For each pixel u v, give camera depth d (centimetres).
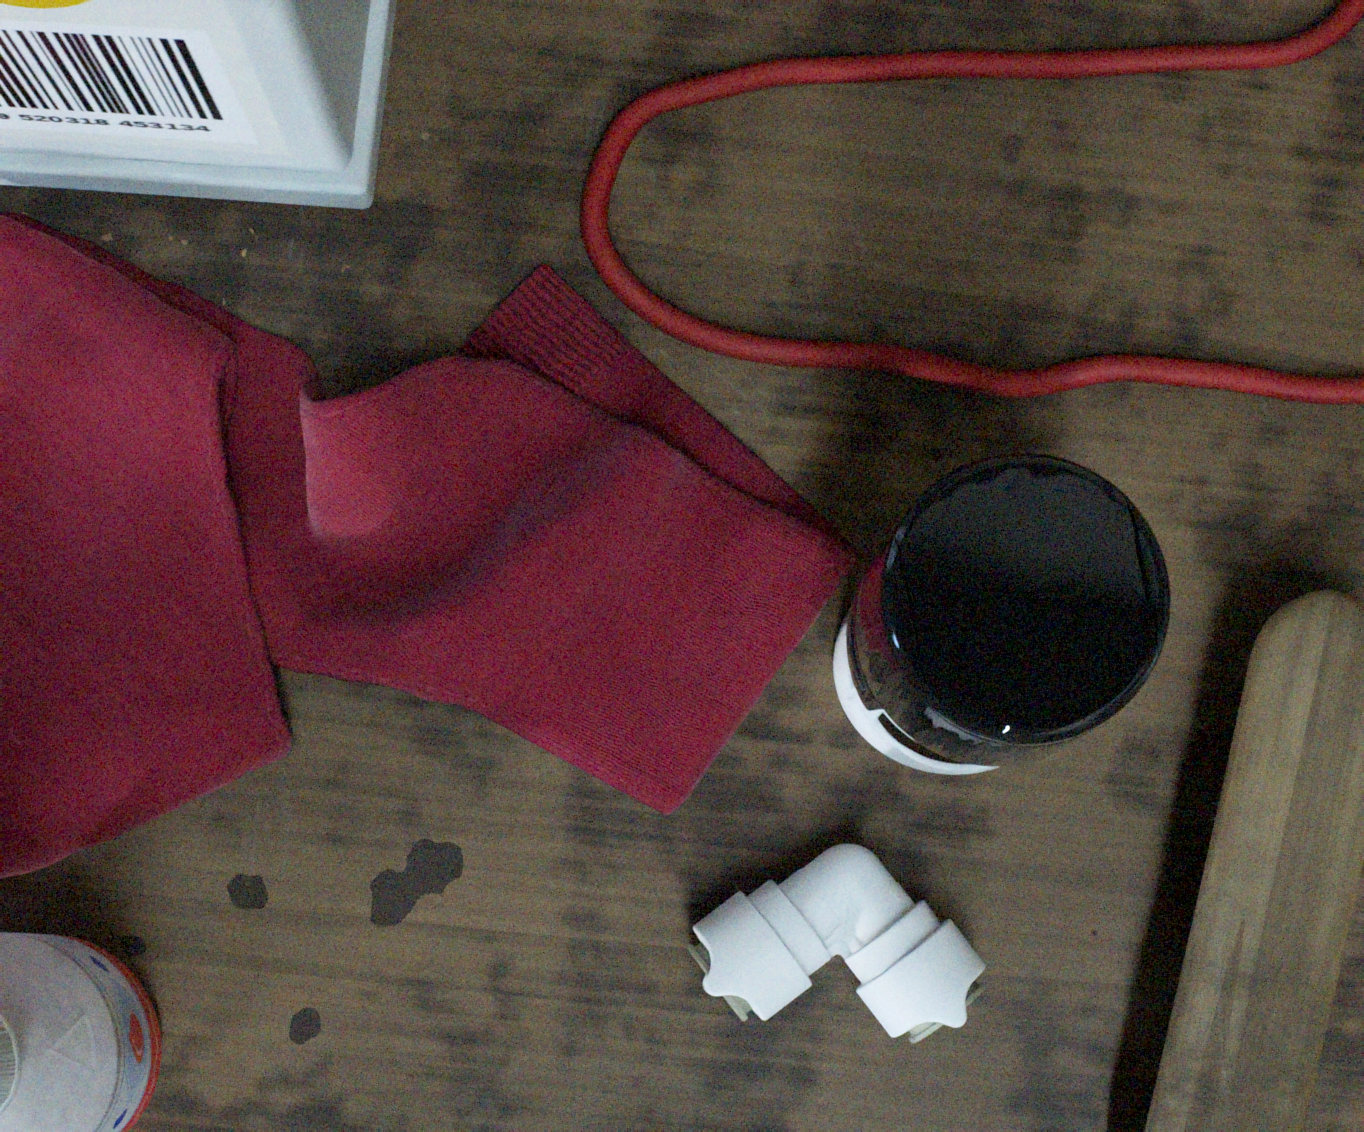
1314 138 57.8
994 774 55.6
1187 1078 51.3
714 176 57.4
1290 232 57.5
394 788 55.3
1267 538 56.5
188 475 54.9
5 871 53.6
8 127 53.7
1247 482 56.7
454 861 55.1
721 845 55.3
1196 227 57.4
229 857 55.1
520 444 55.8
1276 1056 51.4
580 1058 54.6
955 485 45.6
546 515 54.5
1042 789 55.6
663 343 56.8
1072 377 56.3
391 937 54.9
